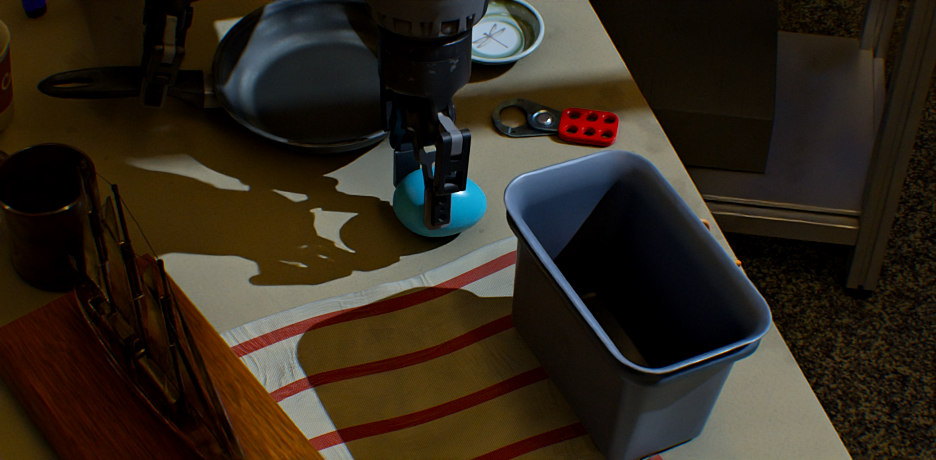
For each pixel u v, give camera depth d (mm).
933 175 2618
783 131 2465
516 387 1421
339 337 1454
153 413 1349
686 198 1563
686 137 2380
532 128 1617
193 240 1526
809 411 1408
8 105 1600
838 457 1378
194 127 1619
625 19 2467
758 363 1440
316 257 1514
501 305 1478
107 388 1365
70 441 1336
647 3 2491
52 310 1420
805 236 2384
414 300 1479
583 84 1661
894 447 2289
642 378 1257
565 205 1402
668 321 1395
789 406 1411
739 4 2491
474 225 1540
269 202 1557
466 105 1641
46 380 1371
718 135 2369
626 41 2437
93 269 1366
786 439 1390
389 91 1510
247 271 1503
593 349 1318
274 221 1542
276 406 1352
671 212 1376
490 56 1672
